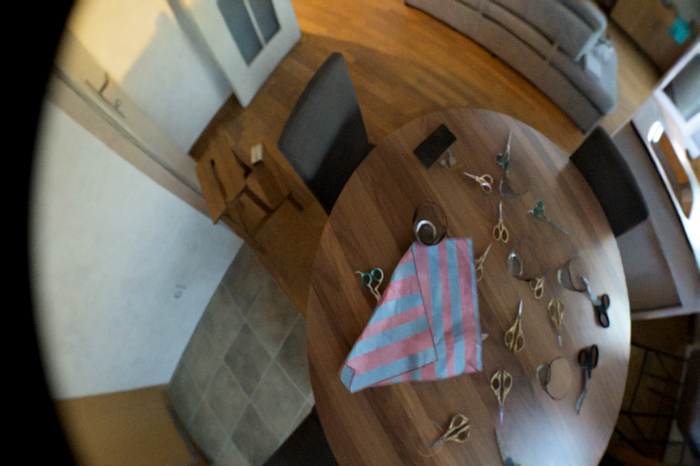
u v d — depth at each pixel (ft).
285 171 4.962
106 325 1.899
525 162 2.230
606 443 1.461
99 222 1.537
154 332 2.902
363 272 1.914
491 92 5.702
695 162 4.177
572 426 1.545
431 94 5.592
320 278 1.894
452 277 1.909
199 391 3.629
